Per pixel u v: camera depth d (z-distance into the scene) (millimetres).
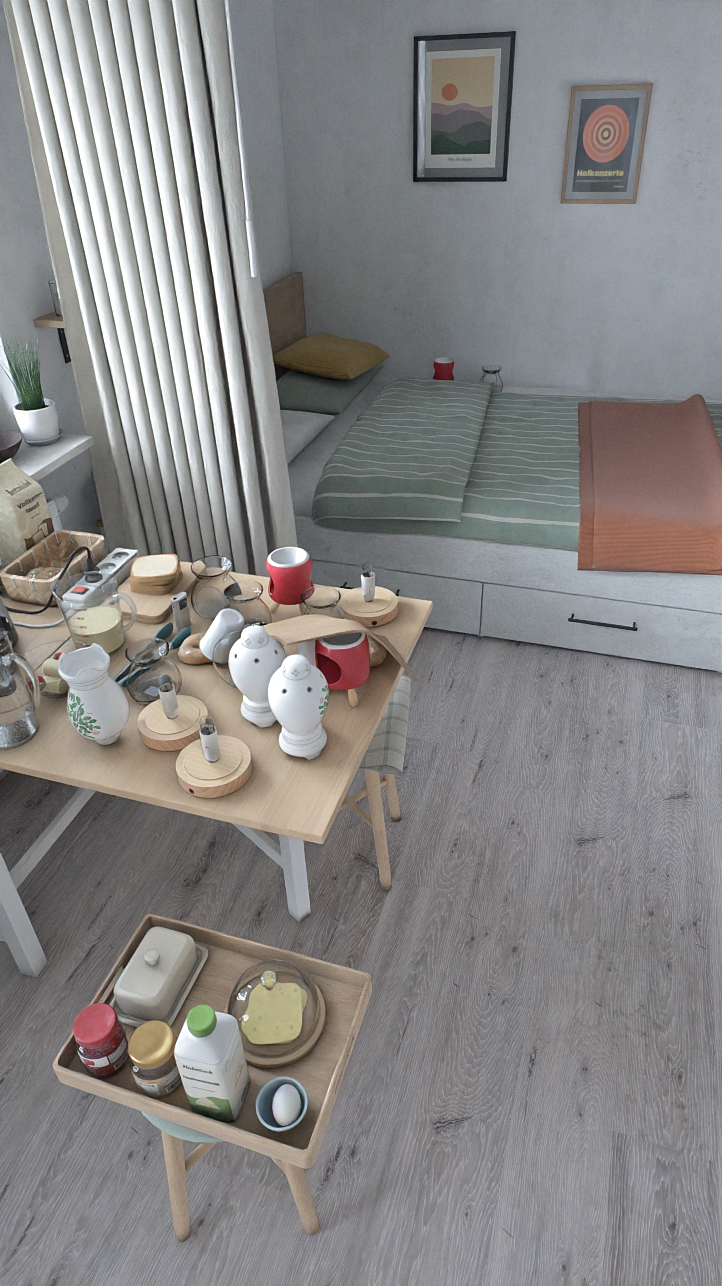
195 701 1478
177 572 1793
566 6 3023
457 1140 1578
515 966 1878
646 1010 1780
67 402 2485
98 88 1792
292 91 3462
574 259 3485
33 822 2296
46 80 1822
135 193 1894
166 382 2148
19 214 2182
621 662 2809
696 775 2356
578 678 2745
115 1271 1424
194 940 1432
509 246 3535
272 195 3570
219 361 2080
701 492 2651
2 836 2257
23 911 1803
